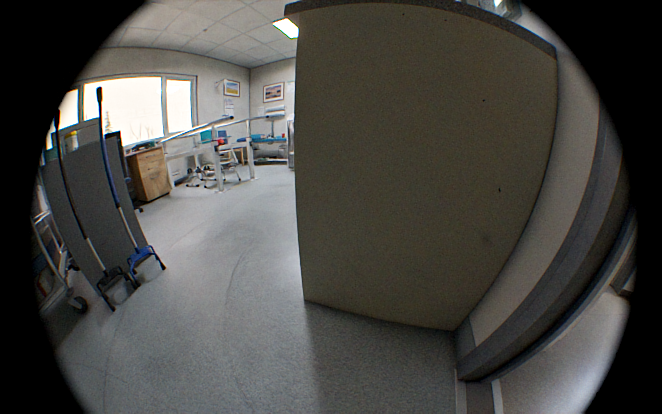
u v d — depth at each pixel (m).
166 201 1.604
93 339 0.226
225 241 0.931
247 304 0.586
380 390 0.360
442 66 0.187
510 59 0.115
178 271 0.677
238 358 0.409
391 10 0.143
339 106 0.287
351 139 0.317
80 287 0.362
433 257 0.393
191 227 1.059
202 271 0.703
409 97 0.242
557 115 0.119
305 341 0.488
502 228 0.296
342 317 0.574
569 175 0.130
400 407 0.313
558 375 0.200
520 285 0.259
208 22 0.890
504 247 0.313
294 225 1.130
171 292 0.564
